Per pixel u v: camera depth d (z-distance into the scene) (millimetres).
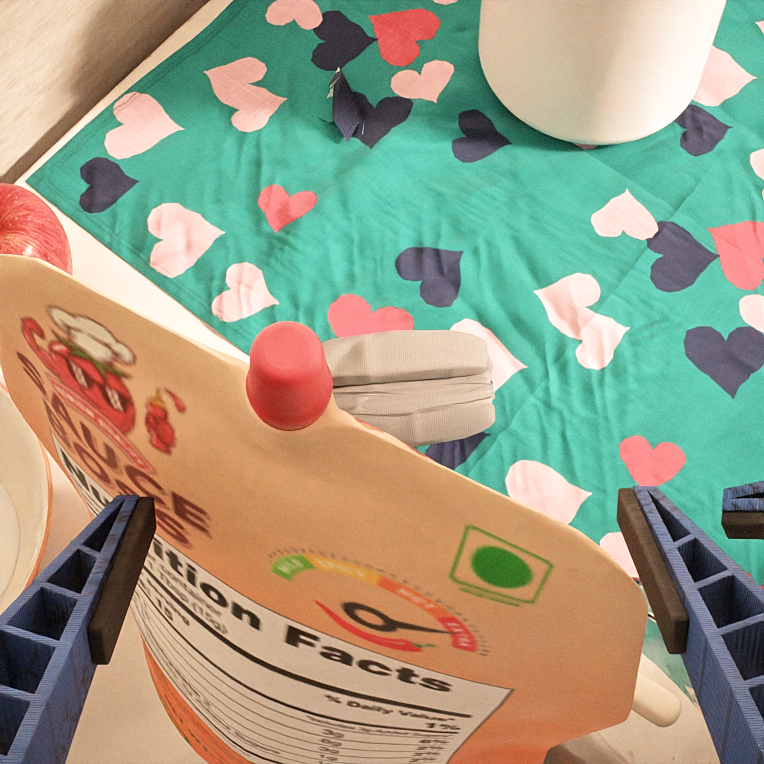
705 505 540
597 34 530
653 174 614
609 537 535
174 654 205
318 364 118
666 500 150
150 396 138
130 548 140
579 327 578
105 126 632
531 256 595
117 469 157
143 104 638
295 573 150
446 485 125
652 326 578
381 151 611
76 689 119
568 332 577
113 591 131
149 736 502
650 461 550
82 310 133
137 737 502
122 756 499
